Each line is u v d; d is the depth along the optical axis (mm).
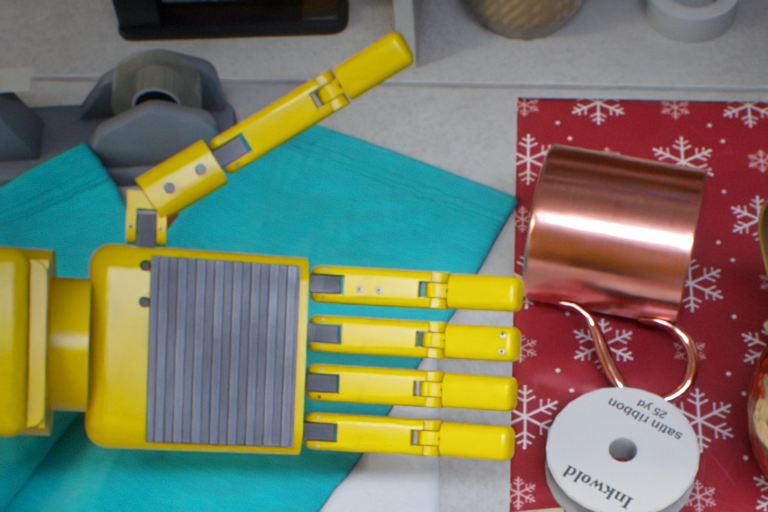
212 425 536
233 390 537
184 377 533
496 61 882
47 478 720
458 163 838
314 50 886
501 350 542
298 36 893
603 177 717
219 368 534
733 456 734
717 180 832
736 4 887
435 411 747
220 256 537
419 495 721
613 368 746
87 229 804
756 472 729
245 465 724
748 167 837
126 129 790
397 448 558
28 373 485
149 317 528
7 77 786
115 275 523
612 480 704
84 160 803
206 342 533
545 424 744
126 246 529
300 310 543
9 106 802
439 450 556
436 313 774
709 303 785
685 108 862
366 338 553
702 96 867
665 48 888
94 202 810
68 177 808
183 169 528
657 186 715
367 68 525
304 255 796
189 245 794
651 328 776
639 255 713
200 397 534
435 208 814
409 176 827
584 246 716
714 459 733
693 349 742
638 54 886
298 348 545
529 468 730
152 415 531
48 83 871
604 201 712
